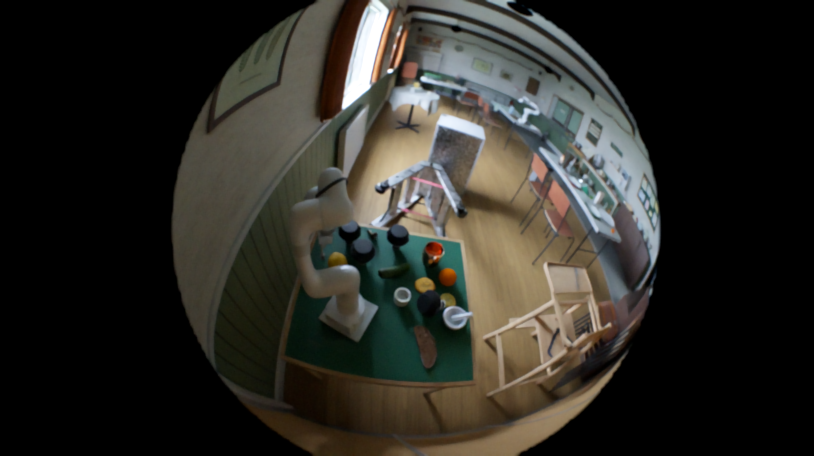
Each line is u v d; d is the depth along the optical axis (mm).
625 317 982
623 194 3139
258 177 768
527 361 1459
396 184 1923
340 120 1865
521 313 1803
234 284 629
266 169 826
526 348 1551
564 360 1452
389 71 4134
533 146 5600
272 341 975
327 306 746
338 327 762
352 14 749
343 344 741
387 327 835
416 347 799
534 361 1459
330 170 584
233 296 612
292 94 823
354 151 2493
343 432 686
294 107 907
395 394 1172
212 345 327
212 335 358
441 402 1171
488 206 2813
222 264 548
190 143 210
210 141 348
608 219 2022
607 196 3815
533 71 6127
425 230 2277
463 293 1018
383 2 1285
